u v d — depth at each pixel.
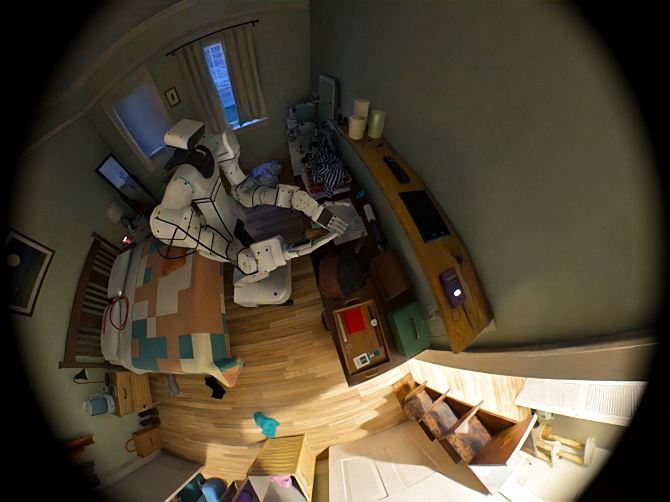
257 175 2.050
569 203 0.091
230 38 0.679
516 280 0.249
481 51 0.119
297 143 1.583
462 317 0.332
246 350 1.309
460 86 0.233
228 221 0.692
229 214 0.703
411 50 0.290
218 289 1.258
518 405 0.776
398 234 0.857
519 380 0.971
